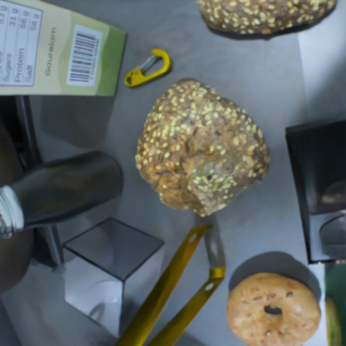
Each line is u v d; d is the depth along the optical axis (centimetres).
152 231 28.0
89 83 21.9
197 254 26.0
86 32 19.2
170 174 20.9
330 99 17.4
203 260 25.9
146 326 14.2
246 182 20.3
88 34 19.5
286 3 14.7
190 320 17.6
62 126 30.5
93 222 32.0
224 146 18.9
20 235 29.4
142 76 23.1
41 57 16.7
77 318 40.3
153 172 21.8
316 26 16.4
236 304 22.4
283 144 19.8
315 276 21.0
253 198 22.0
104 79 23.4
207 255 25.5
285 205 20.9
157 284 17.9
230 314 22.9
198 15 20.1
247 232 23.0
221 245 24.5
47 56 17.1
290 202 20.6
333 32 16.0
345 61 16.2
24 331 54.4
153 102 24.1
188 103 19.2
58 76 18.7
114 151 27.7
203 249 25.6
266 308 23.9
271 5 15.0
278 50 18.1
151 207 27.2
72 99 28.7
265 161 19.3
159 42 22.3
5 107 32.5
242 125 18.9
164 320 30.7
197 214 24.9
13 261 29.6
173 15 21.1
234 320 22.8
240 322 22.8
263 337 21.9
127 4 22.7
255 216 22.3
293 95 18.5
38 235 38.6
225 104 19.1
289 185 20.3
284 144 19.7
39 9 14.9
